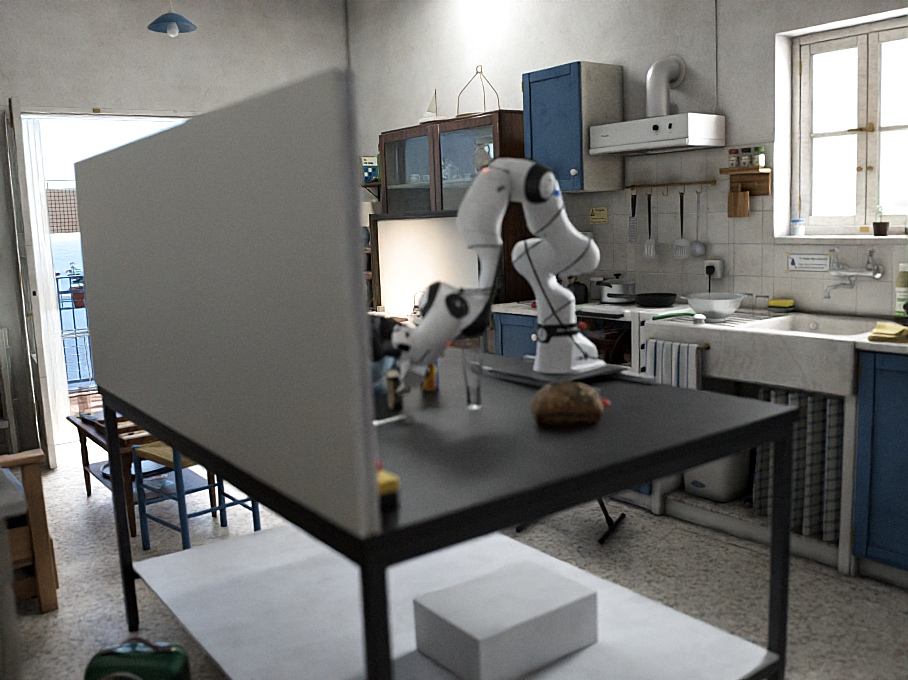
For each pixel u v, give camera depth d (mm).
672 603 2863
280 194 1383
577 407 1912
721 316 3513
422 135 5029
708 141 3781
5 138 4986
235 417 1673
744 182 3783
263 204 1443
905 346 2712
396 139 5252
